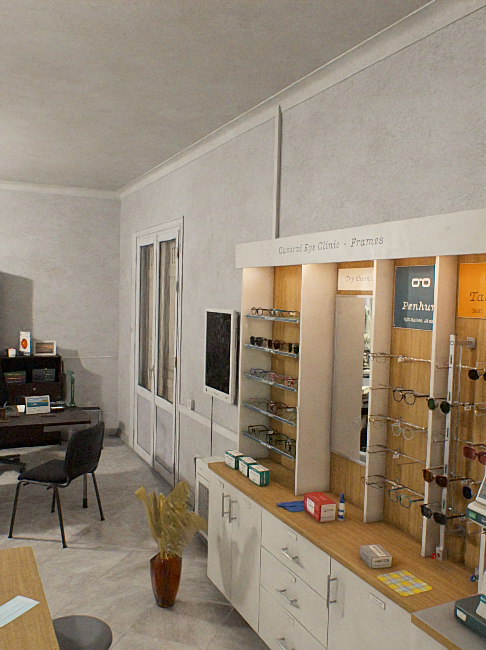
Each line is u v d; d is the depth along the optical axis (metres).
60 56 3.009
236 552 3.202
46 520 4.586
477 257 2.199
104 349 7.292
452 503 2.237
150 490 5.360
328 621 2.396
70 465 4.128
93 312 7.204
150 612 3.304
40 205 6.855
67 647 2.188
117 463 6.172
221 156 4.458
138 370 6.536
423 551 2.317
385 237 2.289
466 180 2.295
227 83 3.358
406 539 2.482
